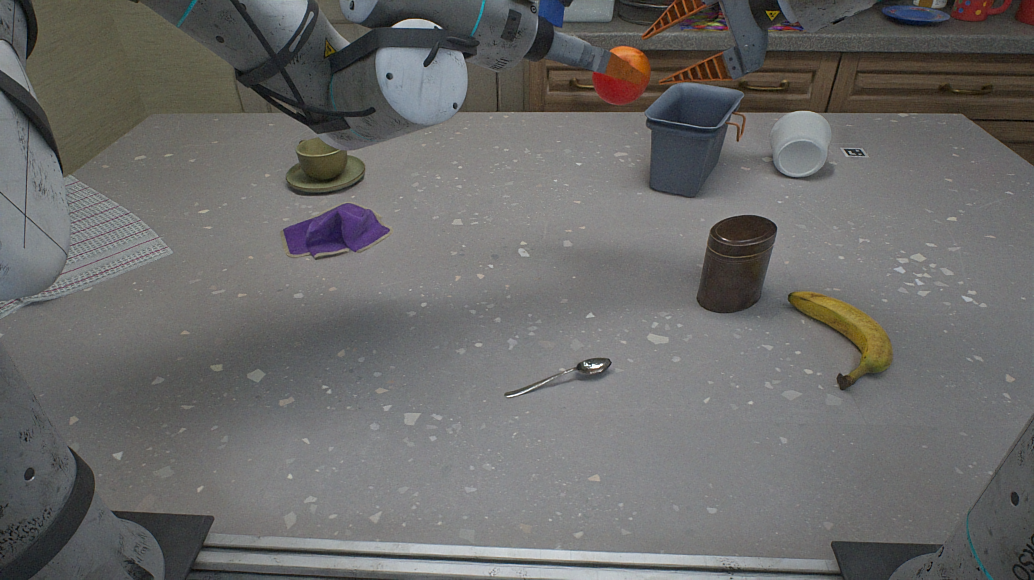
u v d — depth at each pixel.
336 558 0.566
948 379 0.765
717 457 0.681
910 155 1.264
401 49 0.600
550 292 0.926
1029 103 1.491
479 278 0.959
